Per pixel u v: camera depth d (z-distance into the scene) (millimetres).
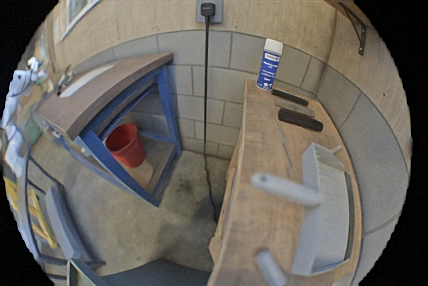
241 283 101
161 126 1062
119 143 870
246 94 398
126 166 844
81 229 608
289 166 226
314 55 351
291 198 139
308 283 69
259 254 123
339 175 198
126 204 867
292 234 143
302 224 147
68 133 182
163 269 434
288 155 237
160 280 299
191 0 313
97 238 613
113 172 405
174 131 929
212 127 922
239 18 355
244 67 543
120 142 877
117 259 547
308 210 149
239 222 165
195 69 618
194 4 331
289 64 448
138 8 334
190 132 1026
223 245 145
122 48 548
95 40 469
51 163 973
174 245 708
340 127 304
